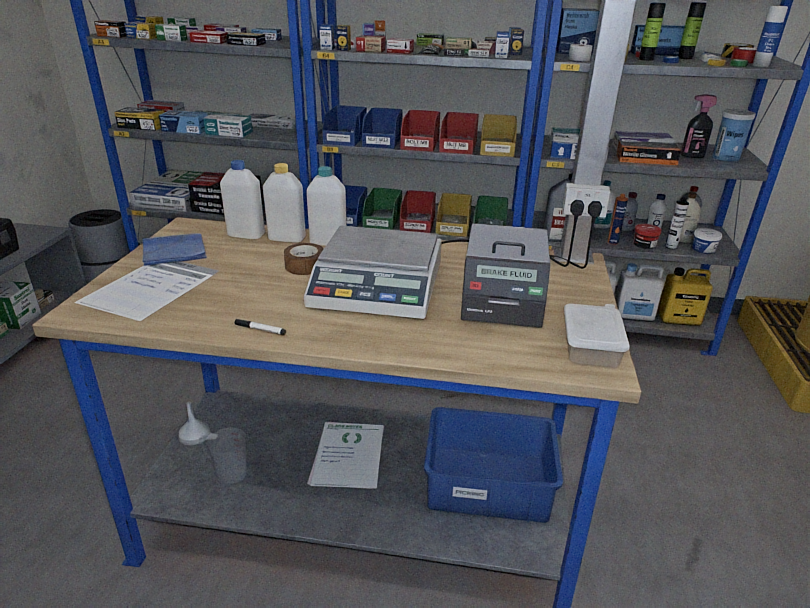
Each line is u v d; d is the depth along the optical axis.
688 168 2.604
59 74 3.290
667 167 2.614
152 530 2.038
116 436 2.421
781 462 2.389
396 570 1.924
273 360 1.396
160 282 1.648
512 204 3.215
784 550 2.036
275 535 1.776
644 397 2.715
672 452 2.417
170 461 2.011
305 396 2.661
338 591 1.858
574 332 1.357
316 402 2.288
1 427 2.456
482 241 1.536
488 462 2.033
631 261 3.310
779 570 1.970
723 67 2.412
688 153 2.735
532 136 3.019
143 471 2.263
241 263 1.764
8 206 3.032
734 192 3.053
